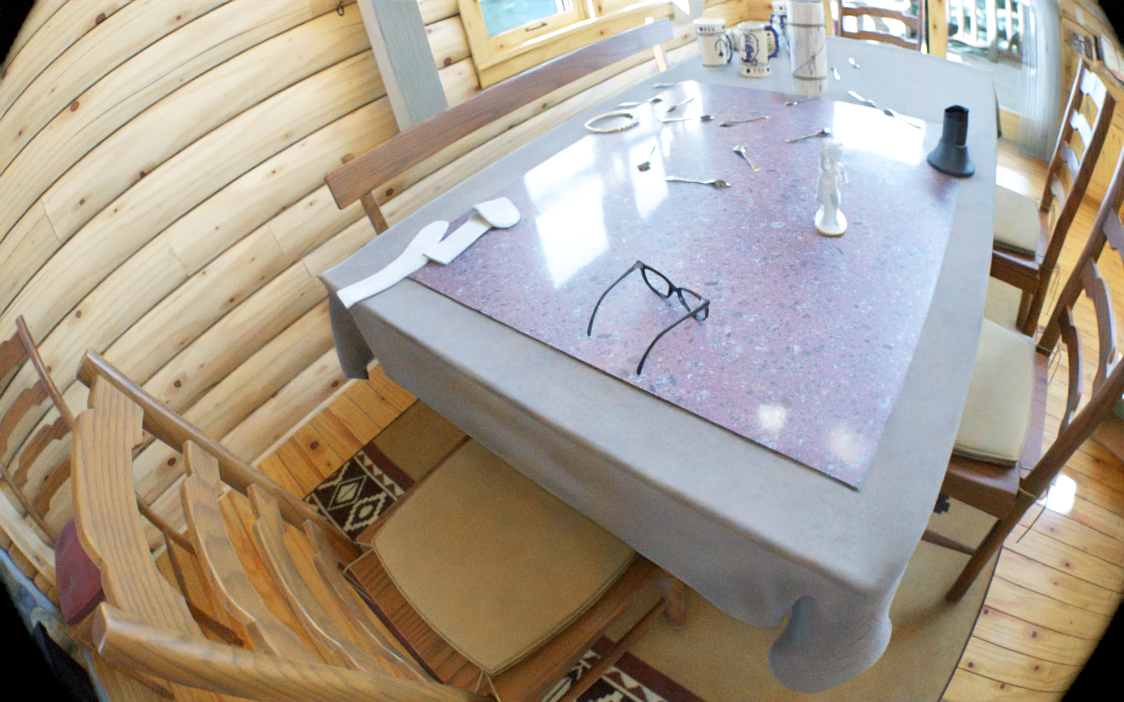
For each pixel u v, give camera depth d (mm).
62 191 926
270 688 287
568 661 653
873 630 408
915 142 995
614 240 897
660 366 658
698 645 1020
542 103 2213
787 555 431
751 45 1420
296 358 1732
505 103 1635
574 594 698
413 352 859
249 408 1642
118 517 321
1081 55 1318
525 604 694
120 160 1056
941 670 769
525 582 720
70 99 849
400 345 894
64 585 738
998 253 1062
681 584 864
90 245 1055
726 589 589
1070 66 1692
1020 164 2236
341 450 1702
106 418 423
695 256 818
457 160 2011
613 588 724
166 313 1321
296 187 1547
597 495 678
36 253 897
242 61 1256
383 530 844
